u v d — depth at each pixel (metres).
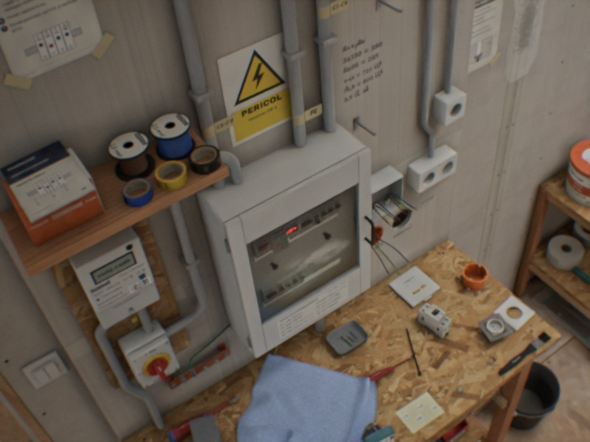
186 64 1.126
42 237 1.024
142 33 1.056
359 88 1.430
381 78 1.452
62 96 1.037
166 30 1.079
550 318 2.824
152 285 1.321
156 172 1.099
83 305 1.306
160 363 1.410
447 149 1.728
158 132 1.121
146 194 1.066
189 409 1.714
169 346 1.430
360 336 1.831
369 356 1.788
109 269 1.215
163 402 1.677
